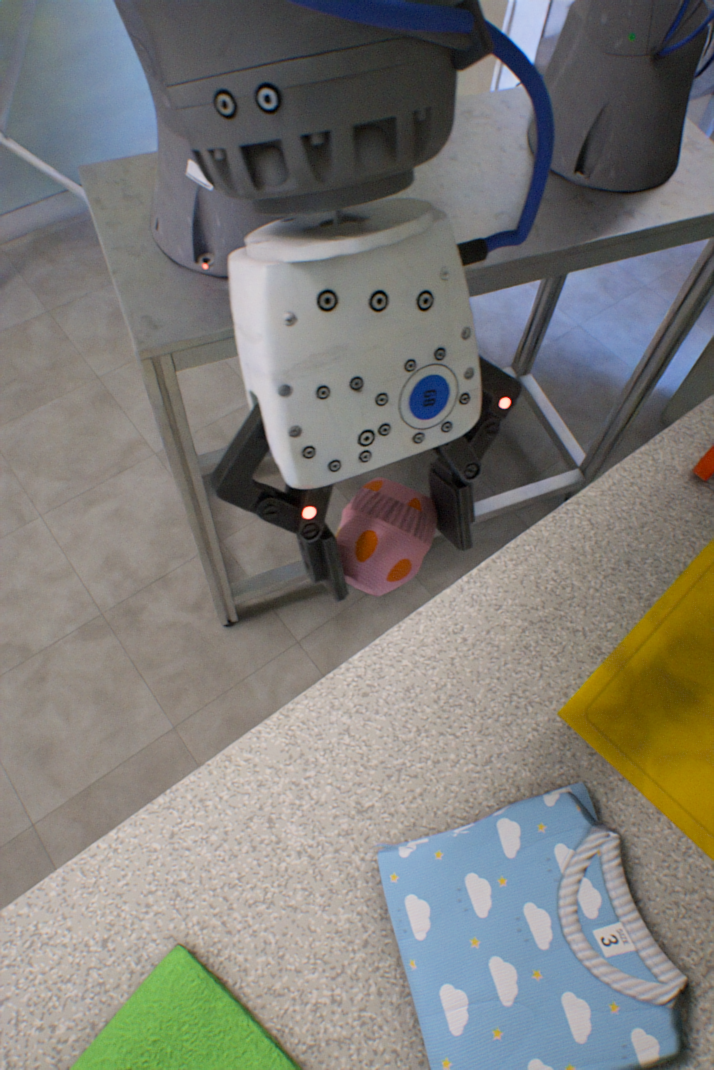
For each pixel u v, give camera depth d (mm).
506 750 574
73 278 2132
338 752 567
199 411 1897
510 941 485
